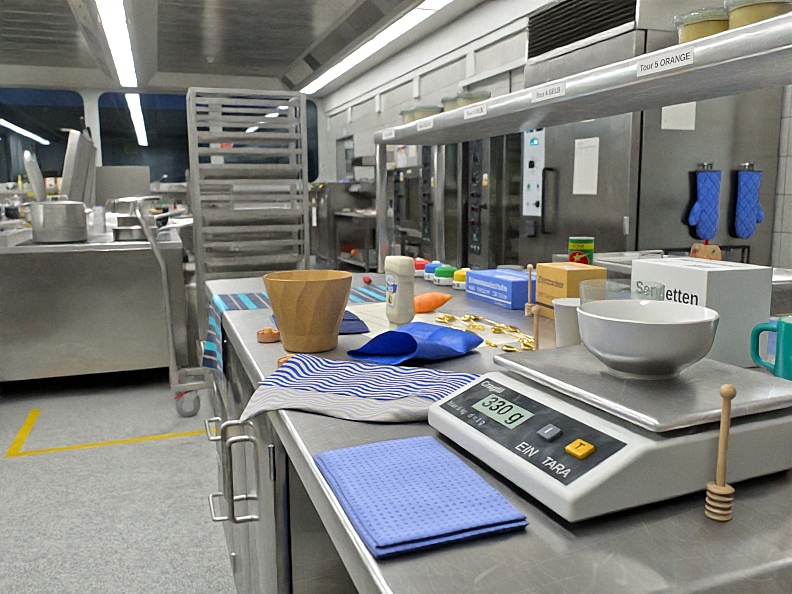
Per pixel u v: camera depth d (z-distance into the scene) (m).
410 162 8.908
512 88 6.295
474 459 0.663
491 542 0.506
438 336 1.114
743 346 0.988
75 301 3.765
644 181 3.352
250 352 1.121
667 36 3.282
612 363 0.657
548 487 0.537
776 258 3.703
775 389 0.617
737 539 0.507
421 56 8.189
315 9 7.805
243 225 3.507
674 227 3.453
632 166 3.321
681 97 1.136
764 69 0.880
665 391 0.614
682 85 1.007
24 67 11.016
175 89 12.018
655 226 3.412
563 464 0.552
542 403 0.654
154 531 2.333
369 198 10.250
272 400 0.854
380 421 0.764
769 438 0.592
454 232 6.063
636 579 0.456
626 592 0.441
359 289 1.843
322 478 0.623
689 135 3.406
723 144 3.486
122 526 2.370
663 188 3.397
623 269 2.120
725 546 0.497
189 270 5.922
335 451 0.658
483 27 6.642
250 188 12.753
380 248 2.197
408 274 1.203
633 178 3.333
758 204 3.568
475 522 0.513
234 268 3.519
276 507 0.961
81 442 3.182
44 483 2.731
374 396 0.860
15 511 2.490
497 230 5.161
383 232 2.193
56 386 4.123
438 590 0.445
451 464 0.625
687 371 0.681
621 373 0.665
